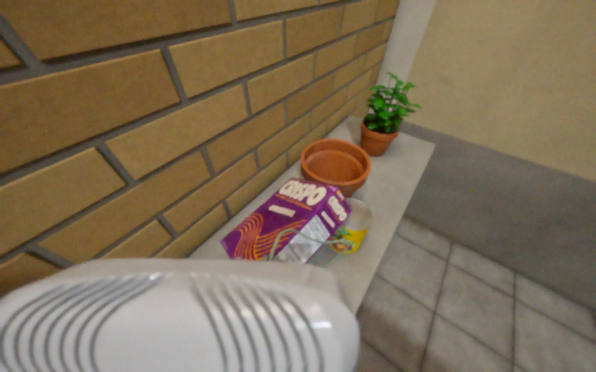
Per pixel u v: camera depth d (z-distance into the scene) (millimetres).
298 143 626
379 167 648
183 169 346
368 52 748
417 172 634
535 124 733
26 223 220
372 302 999
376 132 633
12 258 225
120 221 300
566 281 976
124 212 299
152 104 265
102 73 215
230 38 309
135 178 289
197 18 262
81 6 185
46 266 252
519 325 941
